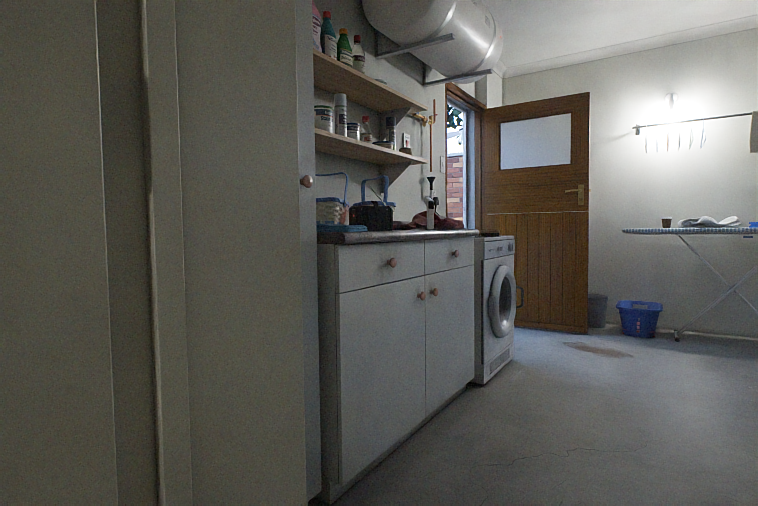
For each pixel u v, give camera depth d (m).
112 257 0.337
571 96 3.588
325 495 1.440
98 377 0.286
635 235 3.868
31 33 0.253
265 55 0.464
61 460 0.270
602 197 3.995
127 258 0.347
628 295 3.920
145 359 0.360
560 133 4.164
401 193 2.740
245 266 0.446
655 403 2.209
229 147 0.427
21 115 0.250
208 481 0.413
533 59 4.131
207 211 0.408
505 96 4.430
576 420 2.028
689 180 3.636
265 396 0.472
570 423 1.998
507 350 2.842
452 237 2.156
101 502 0.289
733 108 3.459
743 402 2.207
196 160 0.397
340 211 1.697
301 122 1.272
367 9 2.258
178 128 0.369
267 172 0.469
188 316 0.393
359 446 1.475
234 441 0.438
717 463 1.648
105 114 0.331
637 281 3.877
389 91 2.124
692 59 3.586
